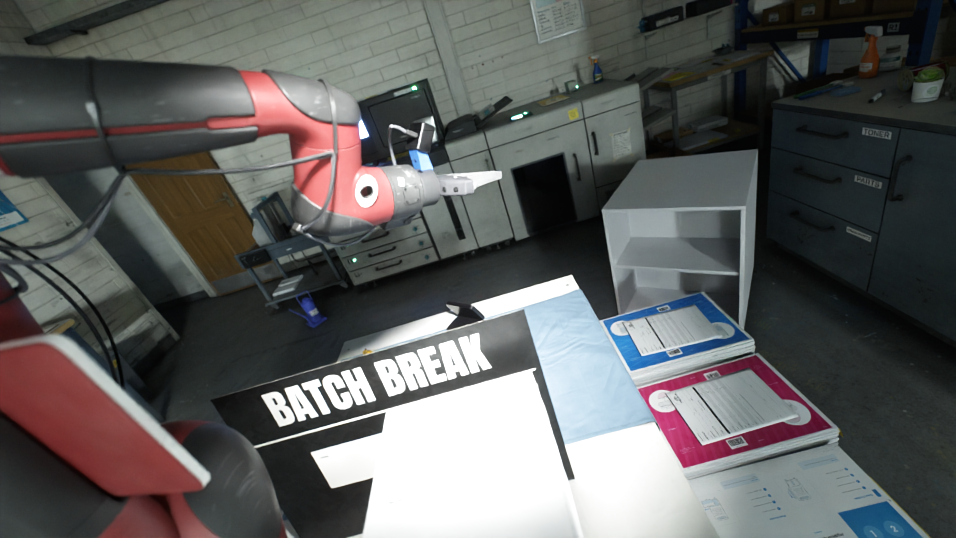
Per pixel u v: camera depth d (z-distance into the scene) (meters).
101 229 4.169
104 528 0.320
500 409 0.495
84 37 3.400
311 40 3.549
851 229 1.801
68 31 3.226
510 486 0.406
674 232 2.048
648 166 2.144
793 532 0.953
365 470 0.642
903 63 2.984
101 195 4.011
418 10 3.513
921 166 1.436
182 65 0.371
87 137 0.325
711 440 1.167
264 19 3.448
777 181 2.171
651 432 0.694
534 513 0.376
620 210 1.801
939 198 1.409
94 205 4.051
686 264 1.834
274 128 0.422
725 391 1.289
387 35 3.580
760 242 2.505
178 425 0.446
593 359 0.878
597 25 3.685
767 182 3.136
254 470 0.429
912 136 1.435
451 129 3.092
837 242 1.898
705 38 3.813
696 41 3.818
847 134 1.679
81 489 0.311
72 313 2.996
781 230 2.254
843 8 2.728
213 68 0.385
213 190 3.954
